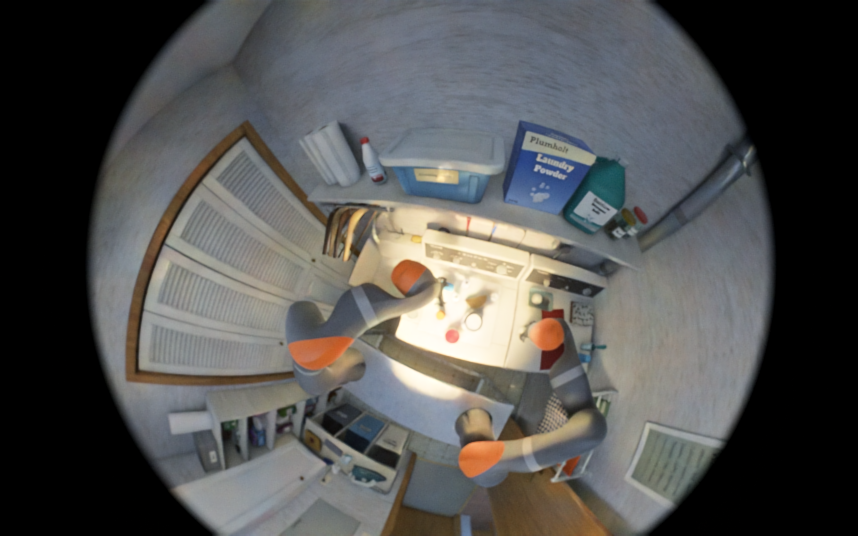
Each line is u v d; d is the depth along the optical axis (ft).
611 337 1.784
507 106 1.036
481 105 1.124
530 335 1.892
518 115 1.077
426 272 1.646
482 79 0.859
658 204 0.732
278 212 2.517
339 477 1.506
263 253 2.357
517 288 3.183
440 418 2.188
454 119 1.367
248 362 1.851
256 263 2.201
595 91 0.437
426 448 3.626
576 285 2.563
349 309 1.229
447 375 4.920
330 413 3.280
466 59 0.706
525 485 1.064
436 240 3.104
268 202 2.184
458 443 1.891
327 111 1.386
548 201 1.311
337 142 1.419
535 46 0.377
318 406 3.461
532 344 2.551
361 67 0.847
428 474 2.978
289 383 2.890
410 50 0.684
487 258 2.949
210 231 1.091
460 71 0.836
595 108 0.574
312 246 3.760
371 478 1.612
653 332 0.854
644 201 0.894
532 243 2.915
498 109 1.102
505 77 0.765
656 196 0.696
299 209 3.034
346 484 1.365
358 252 5.815
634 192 0.935
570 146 0.742
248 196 1.702
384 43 0.602
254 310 2.194
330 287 4.790
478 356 2.624
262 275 2.391
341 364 2.208
